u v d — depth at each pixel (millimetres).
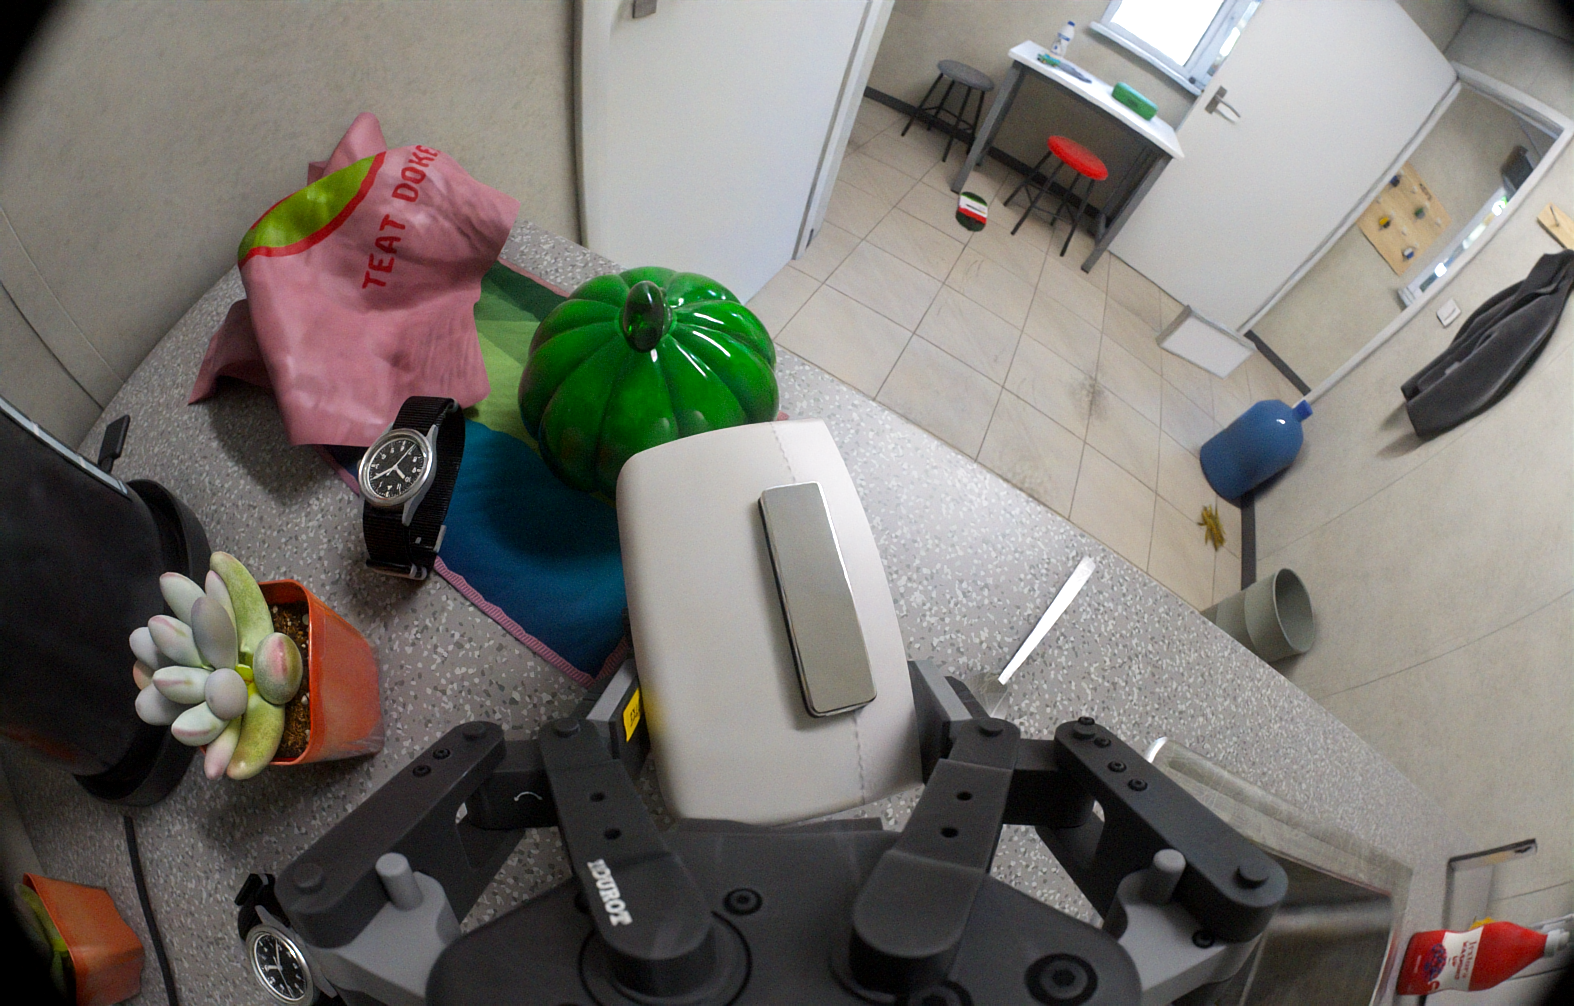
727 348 210
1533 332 444
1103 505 1519
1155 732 244
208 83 135
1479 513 620
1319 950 248
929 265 1857
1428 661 656
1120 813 68
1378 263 1610
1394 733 669
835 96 1165
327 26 195
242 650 111
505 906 149
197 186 175
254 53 154
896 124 2458
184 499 170
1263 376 2314
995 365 1681
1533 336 447
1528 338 466
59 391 113
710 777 107
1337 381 1358
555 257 301
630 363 194
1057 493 1493
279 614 133
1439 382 783
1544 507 402
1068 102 2088
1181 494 1645
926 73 2321
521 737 183
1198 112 1583
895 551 260
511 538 219
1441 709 561
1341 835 225
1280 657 1104
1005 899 53
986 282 1898
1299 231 1673
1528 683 337
